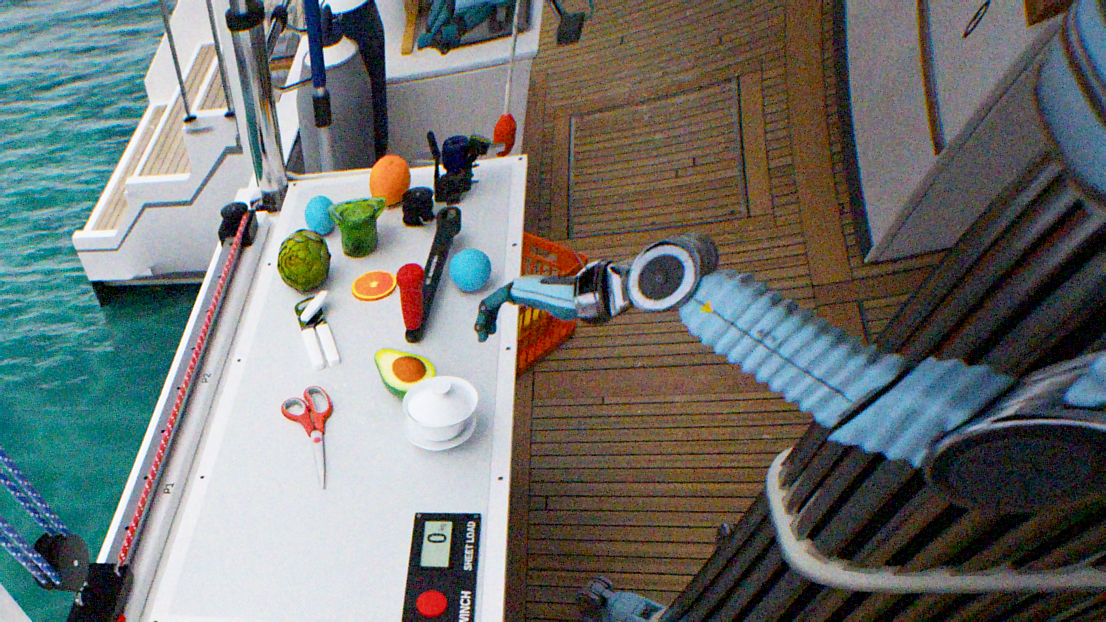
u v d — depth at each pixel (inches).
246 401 47.59
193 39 191.99
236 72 82.75
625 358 89.18
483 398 43.49
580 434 84.21
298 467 43.49
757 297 29.26
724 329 30.05
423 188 53.64
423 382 41.61
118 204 178.83
